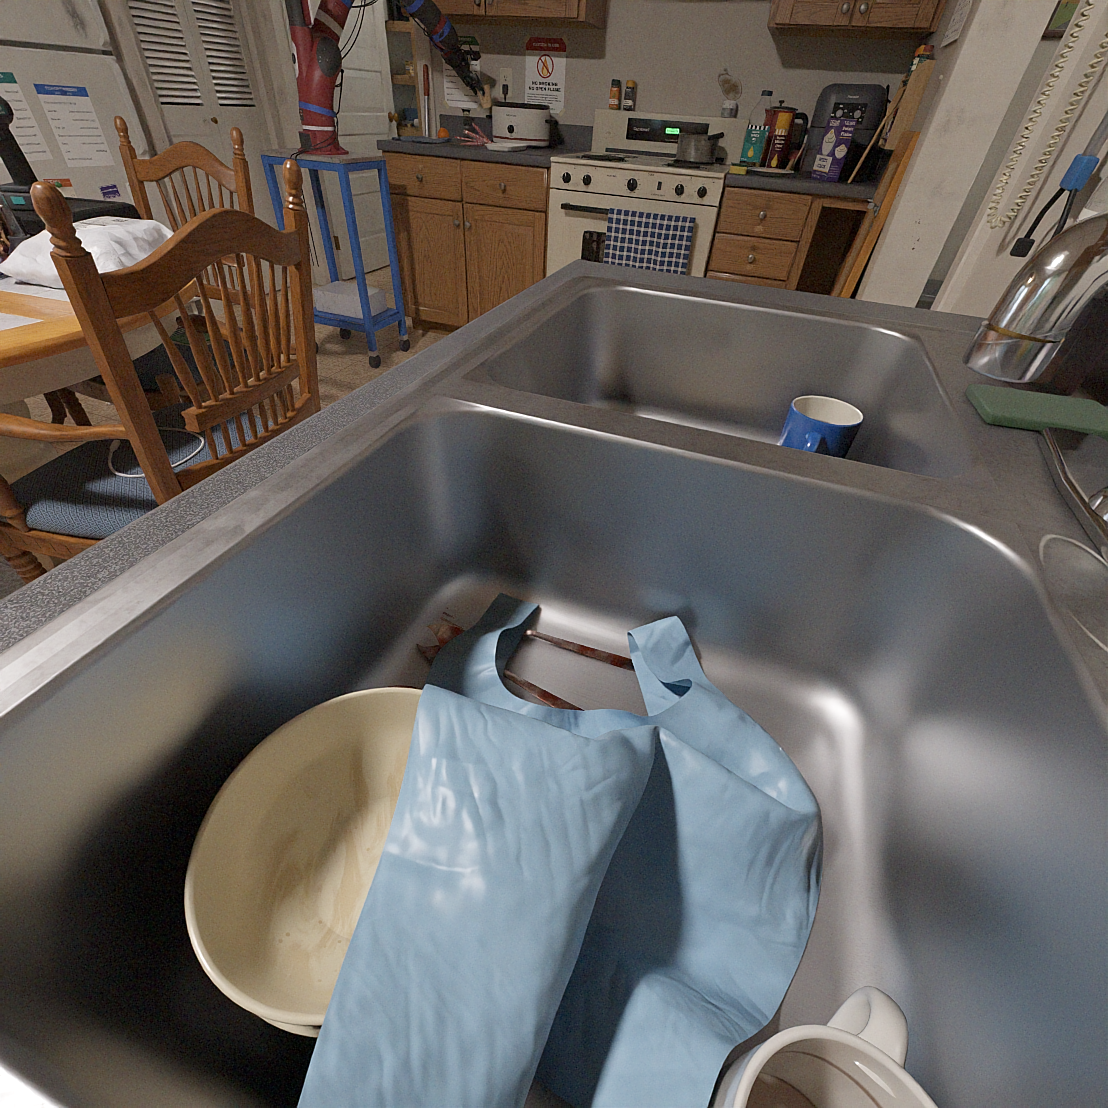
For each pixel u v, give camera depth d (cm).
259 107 317.9
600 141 269.5
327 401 242.3
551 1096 25.1
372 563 37.9
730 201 221.3
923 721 34.1
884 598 37.0
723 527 38.8
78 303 65.0
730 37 236.2
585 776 26.6
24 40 212.3
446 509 44.2
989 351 18.2
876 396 64.2
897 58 222.5
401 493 39.3
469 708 28.8
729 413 73.9
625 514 41.1
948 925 26.3
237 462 32.9
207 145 296.9
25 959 18.3
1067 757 22.8
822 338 65.0
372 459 35.2
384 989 20.0
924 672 35.3
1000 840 24.8
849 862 33.4
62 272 62.6
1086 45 76.8
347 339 302.9
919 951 27.7
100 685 21.9
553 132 278.7
